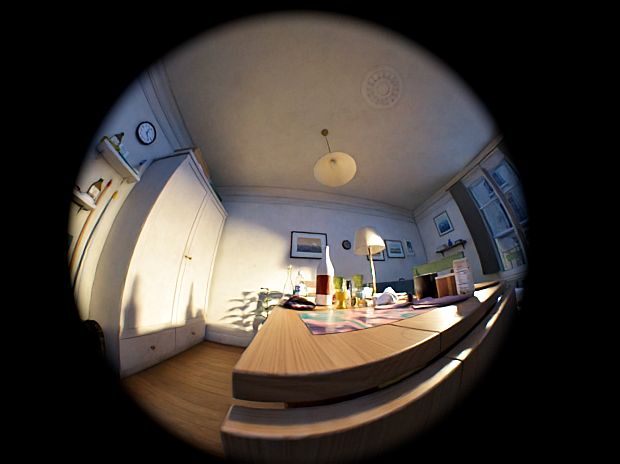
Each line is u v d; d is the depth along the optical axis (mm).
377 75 620
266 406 471
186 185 991
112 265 426
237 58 519
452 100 491
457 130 764
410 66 418
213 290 1613
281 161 1780
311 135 1390
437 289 276
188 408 278
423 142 1148
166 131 863
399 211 2641
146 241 618
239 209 2174
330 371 65
